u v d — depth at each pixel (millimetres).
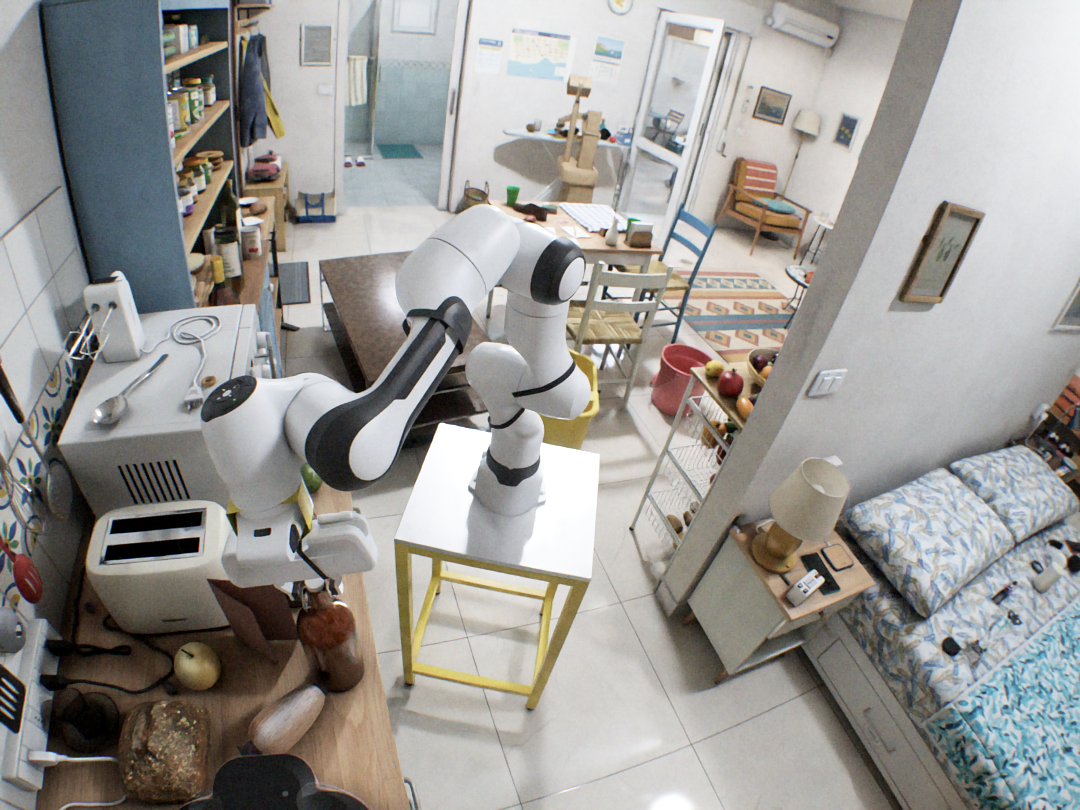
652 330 3755
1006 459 1995
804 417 1426
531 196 5132
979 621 1501
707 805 1458
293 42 3556
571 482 1372
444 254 659
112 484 888
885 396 1525
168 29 1060
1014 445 2330
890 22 4112
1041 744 1130
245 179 3647
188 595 788
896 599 1555
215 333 1112
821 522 1367
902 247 1118
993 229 1195
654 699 1742
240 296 1698
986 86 876
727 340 3824
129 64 838
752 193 5576
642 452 2746
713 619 1785
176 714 681
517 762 1518
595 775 1513
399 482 2351
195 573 769
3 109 651
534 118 4622
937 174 1002
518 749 1552
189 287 1198
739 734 1660
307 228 4325
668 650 1902
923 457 1978
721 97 5009
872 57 4427
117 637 808
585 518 1286
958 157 988
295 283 3553
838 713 1738
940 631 1464
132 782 592
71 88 814
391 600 1903
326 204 4344
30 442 780
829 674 1772
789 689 1810
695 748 1611
